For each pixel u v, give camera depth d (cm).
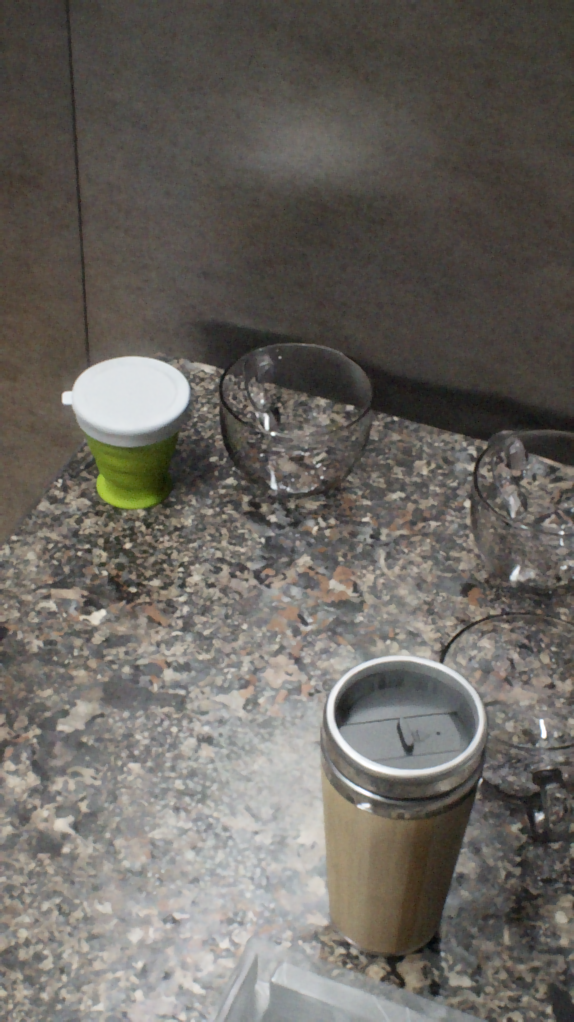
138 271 142.7
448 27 118.8
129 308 145.5
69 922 101.7
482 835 107.1
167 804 108.2
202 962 99.9
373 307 135.7
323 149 128.6
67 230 142.9
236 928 101.6
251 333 142.1
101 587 122.3
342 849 95.0
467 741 93.1
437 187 126.8
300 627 119.9
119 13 128.2
